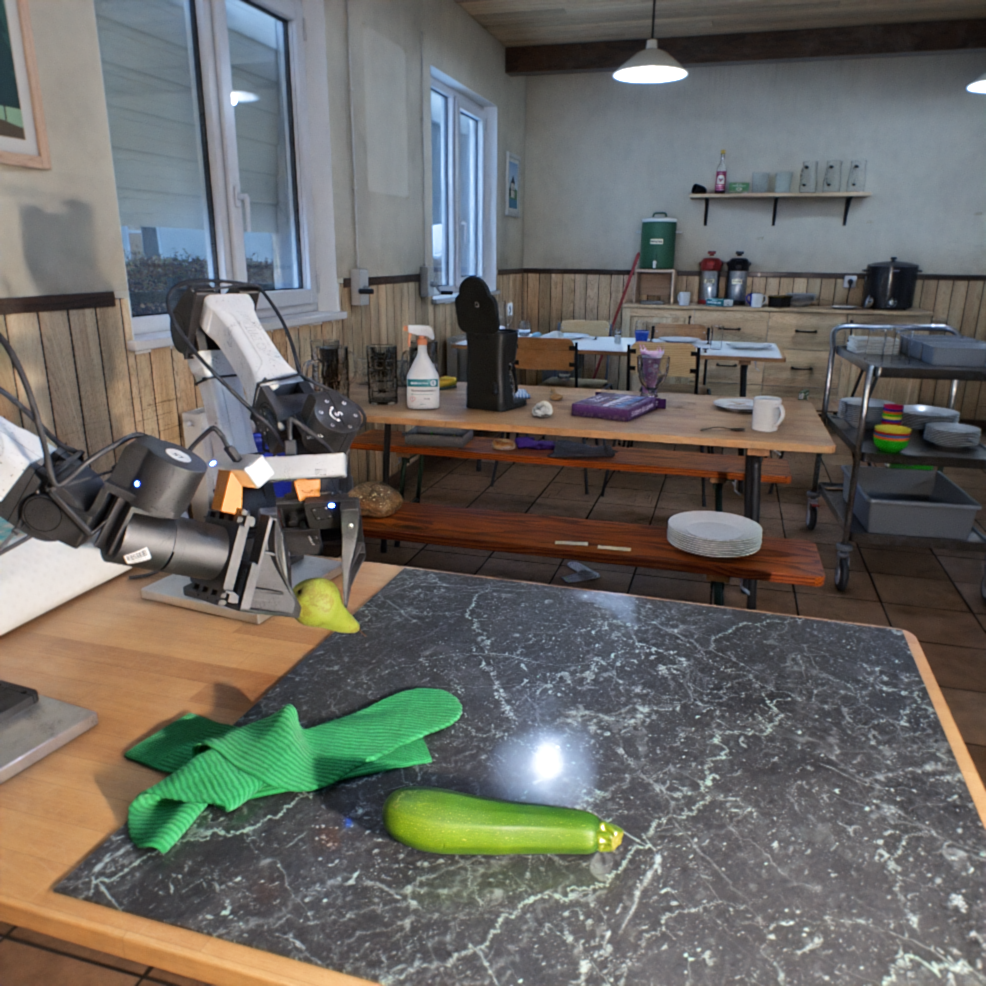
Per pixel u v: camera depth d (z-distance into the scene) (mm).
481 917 613
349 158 3499
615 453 3236
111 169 2191
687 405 2732
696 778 779
